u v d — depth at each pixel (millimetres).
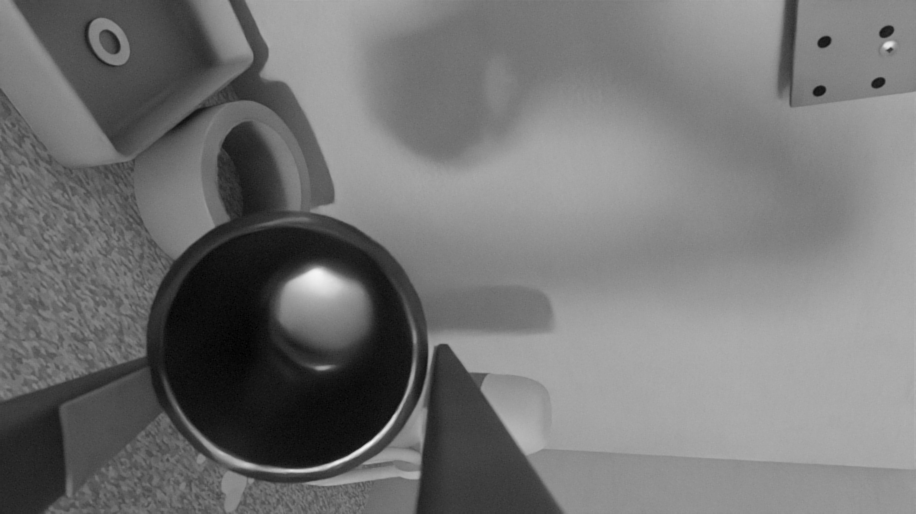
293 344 204
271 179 396
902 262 374
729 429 516
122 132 310
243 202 406
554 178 395
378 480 628
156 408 158
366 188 439
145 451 322
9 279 261
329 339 205
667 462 556
